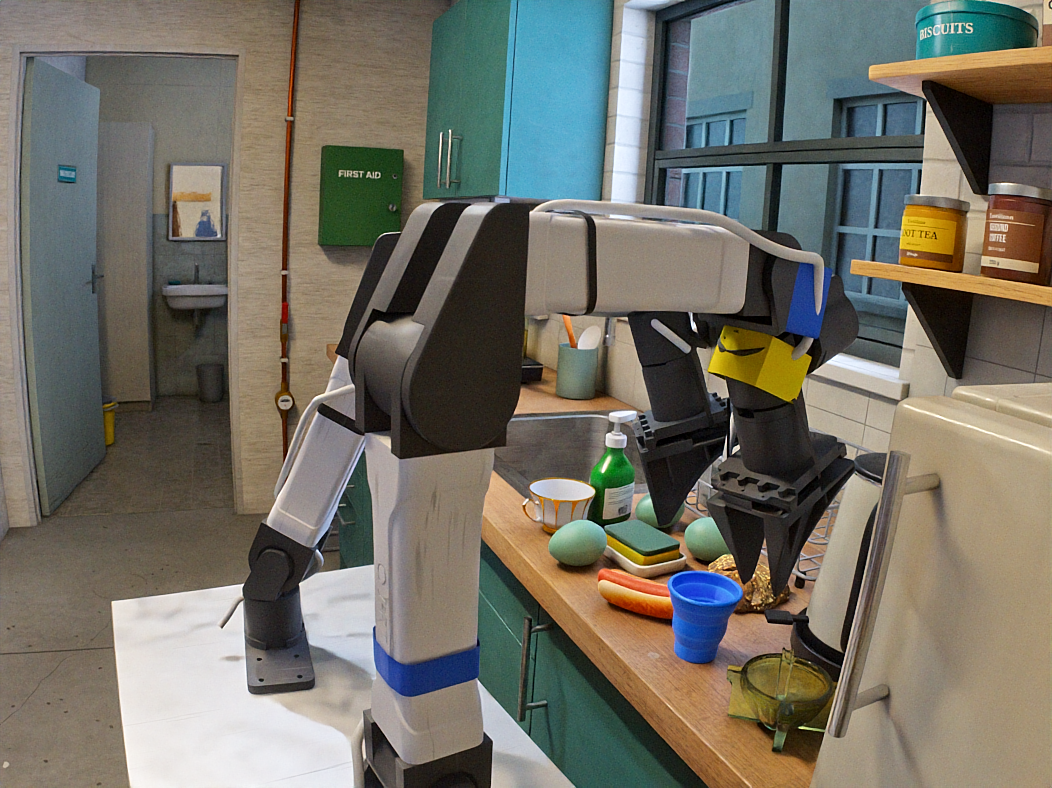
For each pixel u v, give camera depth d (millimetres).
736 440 693
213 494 3535
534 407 1834
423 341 358
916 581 416
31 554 2693
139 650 748
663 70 1904
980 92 881
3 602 2309
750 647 796
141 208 4551
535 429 1733
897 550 430
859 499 722
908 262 939
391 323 404
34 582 2483
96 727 1782
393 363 376
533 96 1868
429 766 429
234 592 903
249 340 3185
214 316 5377
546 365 2368
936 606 401
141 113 4815
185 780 567
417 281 410
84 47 2603
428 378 359
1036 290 729
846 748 464
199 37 2788
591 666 917
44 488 3023
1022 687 344
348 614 881
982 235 975
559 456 1770
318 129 3090
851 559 723
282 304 3115
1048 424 392
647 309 462
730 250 470
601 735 896
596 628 827
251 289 3138
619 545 999
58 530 2943
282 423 3284
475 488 408
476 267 360
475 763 449
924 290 947
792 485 543
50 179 2948
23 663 1992
